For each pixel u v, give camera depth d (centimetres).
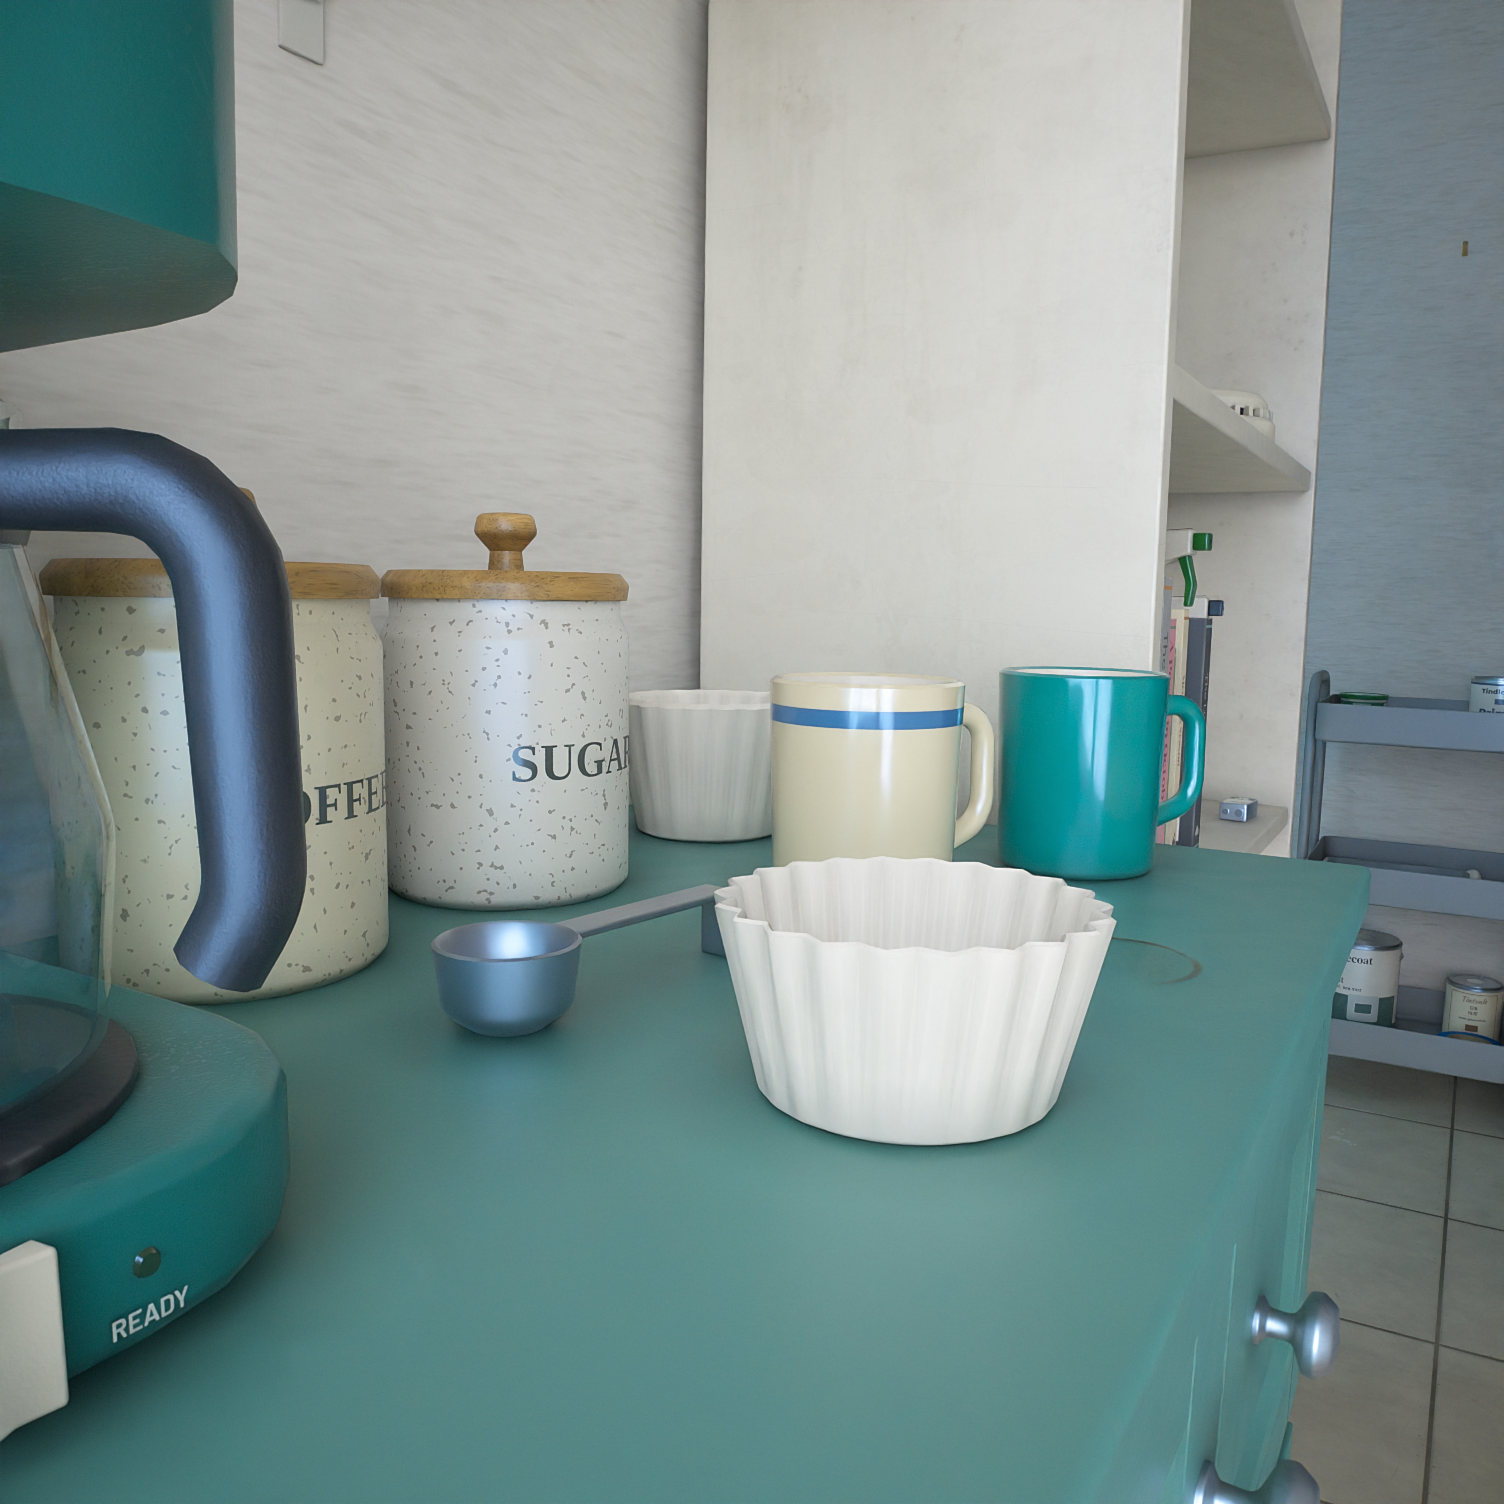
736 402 80.2
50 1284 18.0
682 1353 21.4
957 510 73.4
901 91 72.5
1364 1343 165.5
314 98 55.8
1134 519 68.3
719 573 82.2
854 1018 28.9
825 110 75.0
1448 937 264.4
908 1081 29.0
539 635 49.9
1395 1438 146.1
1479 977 254.8
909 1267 24.3
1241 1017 39.5
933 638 75.0
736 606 81.8
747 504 80.6
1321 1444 145.0
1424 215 253.0
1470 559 255.3
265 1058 25.2
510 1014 35.7
